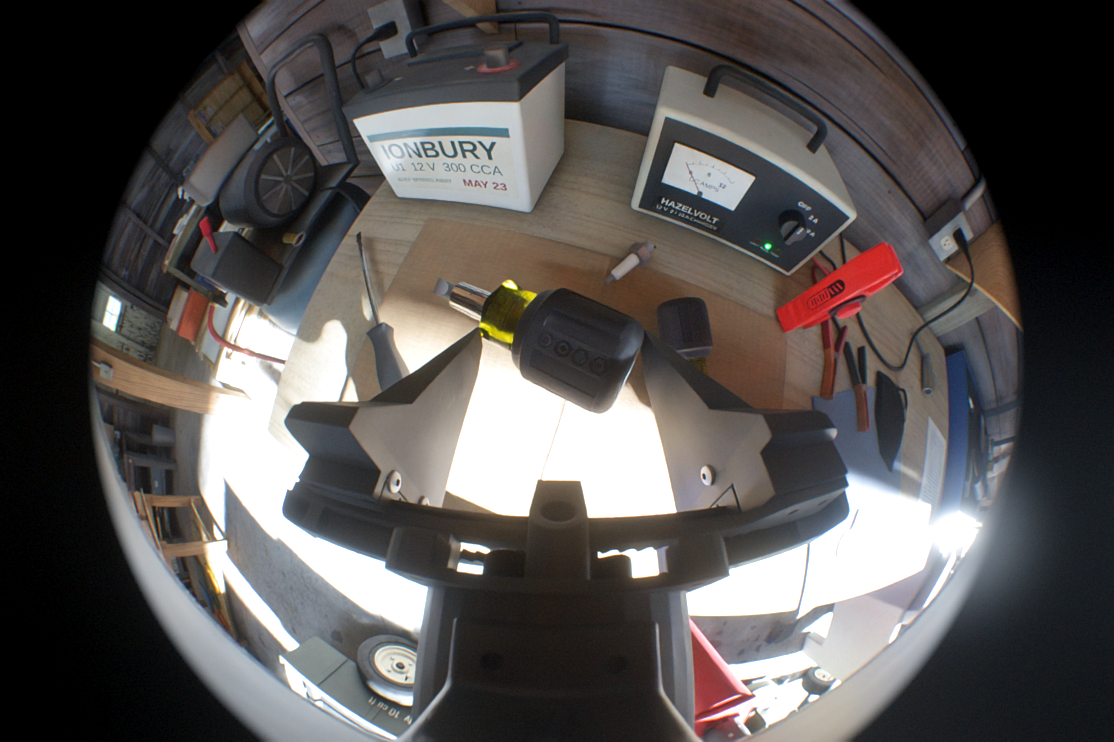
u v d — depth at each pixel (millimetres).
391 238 280
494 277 260
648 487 217
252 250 241
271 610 807
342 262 276
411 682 602
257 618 751
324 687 352
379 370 216
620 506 214
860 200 226
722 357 241
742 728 103
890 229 217
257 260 257
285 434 230
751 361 240
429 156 219
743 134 146
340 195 408
